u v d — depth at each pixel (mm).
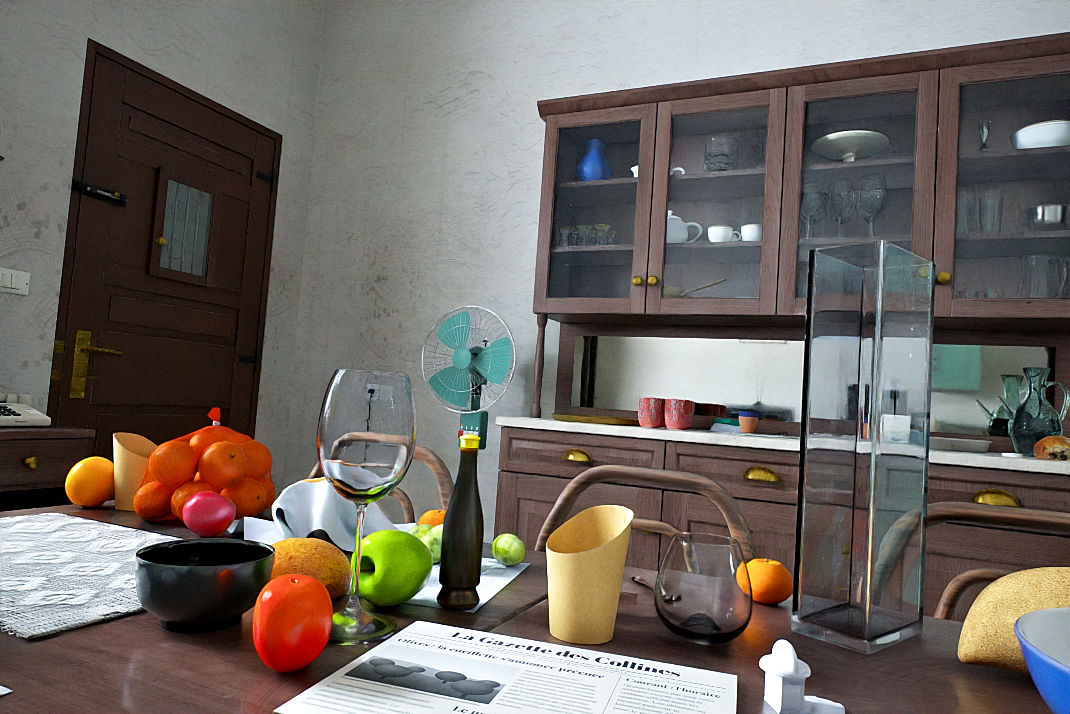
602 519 708
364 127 3342
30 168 2298
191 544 672
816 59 2504
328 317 3337
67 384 2436
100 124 2506
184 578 575
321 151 3442
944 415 2205
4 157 2227
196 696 479
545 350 2851
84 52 2441
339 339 3299
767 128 2247
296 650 513
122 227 2601
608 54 2844
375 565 685
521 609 733
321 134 3452
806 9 2533
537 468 2282
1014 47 1965
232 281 3065
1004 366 2150
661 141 2387
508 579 845
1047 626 485
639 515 2129
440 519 999
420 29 3251
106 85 2520
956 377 2200
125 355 2625
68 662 520
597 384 2694
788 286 2176
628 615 734
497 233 2990
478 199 3044
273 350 3282
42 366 2355
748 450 2013
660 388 2590
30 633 559
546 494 2262
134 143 2625
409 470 3076
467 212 3062
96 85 2487
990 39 2282
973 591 1761
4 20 2213
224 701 474
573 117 2533
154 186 2712
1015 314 1923
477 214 3040
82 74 2438
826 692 562
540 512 2267
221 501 948
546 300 2518
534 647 605
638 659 594
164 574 575
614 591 645
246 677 515
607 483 2194
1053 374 2097
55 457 2043
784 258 2188
